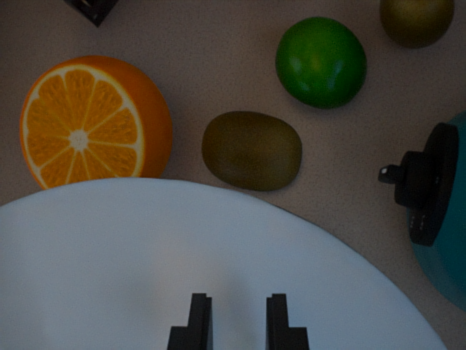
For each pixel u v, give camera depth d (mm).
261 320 269
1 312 280
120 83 405
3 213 282
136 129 407
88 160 424
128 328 274
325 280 268
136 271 275
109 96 409
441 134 386
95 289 276
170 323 272
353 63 431
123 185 278
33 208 281
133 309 274
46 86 424
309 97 438
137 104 405
